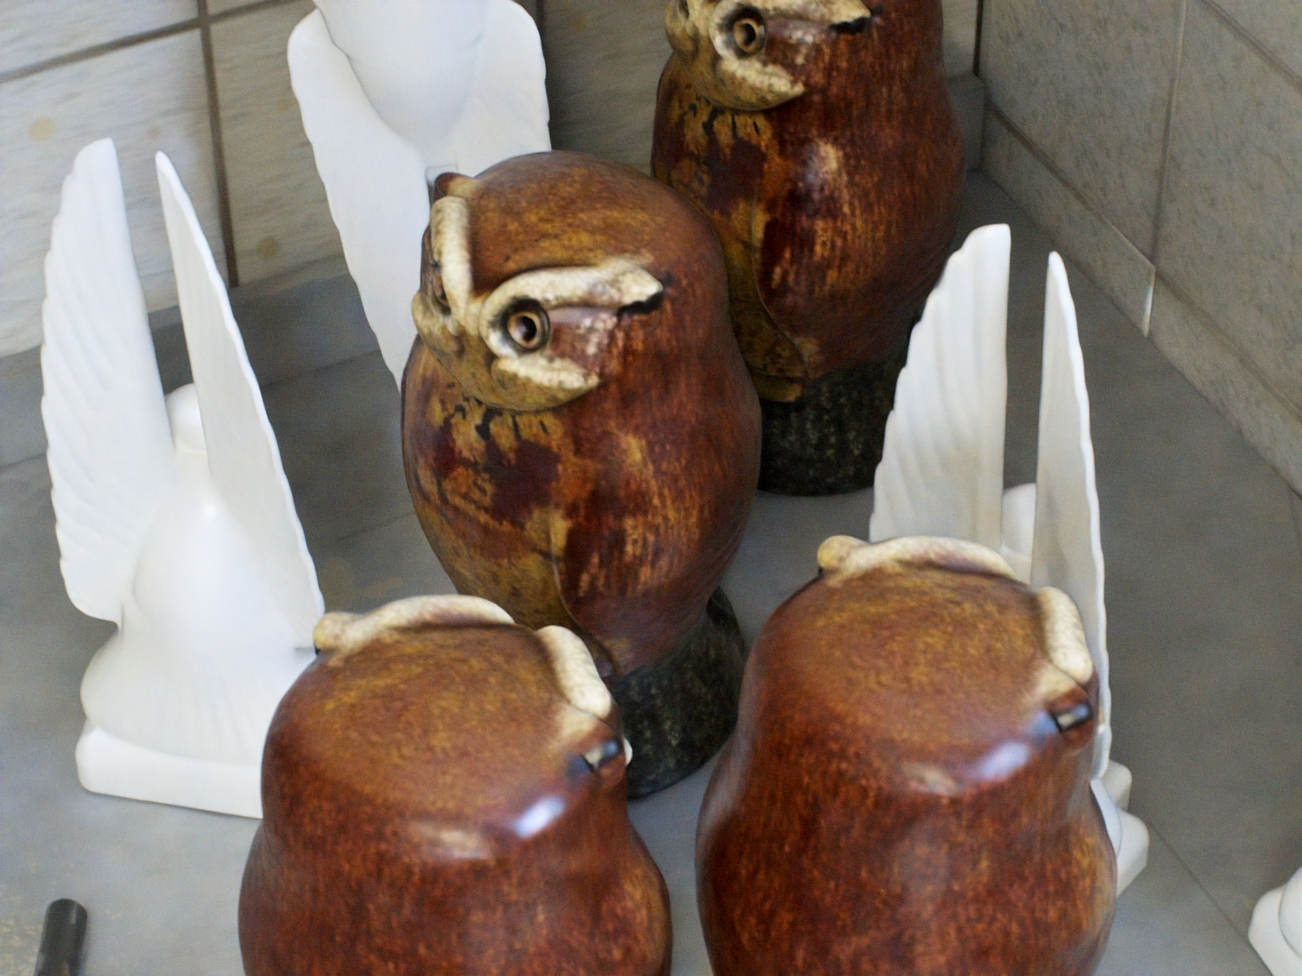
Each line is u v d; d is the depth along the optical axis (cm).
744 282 124.7
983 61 147.6
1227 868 116.4
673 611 113.5
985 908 91.2
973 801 88.5
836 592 92.8
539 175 108.4
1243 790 119.5
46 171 127.7
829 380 129.8
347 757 88.1
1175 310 137.7
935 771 88.3
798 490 131.9
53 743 122.0
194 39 127.0
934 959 91.6
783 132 120.3
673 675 118.1
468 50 121.3
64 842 118.0
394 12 119.2
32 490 133.4
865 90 119.3
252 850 94.1
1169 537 130.5
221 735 116.8
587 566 109.6
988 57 146.6
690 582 112.7
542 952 89.7
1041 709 89.5
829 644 91.1
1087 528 101.7
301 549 111.5
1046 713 89.5
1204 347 136.3
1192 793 119.4
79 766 119.3
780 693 90.9
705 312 107.1
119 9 124.3
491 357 106.4
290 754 89.0
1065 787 90.9
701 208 124.1
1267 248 128.8
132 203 130.8
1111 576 128.7
